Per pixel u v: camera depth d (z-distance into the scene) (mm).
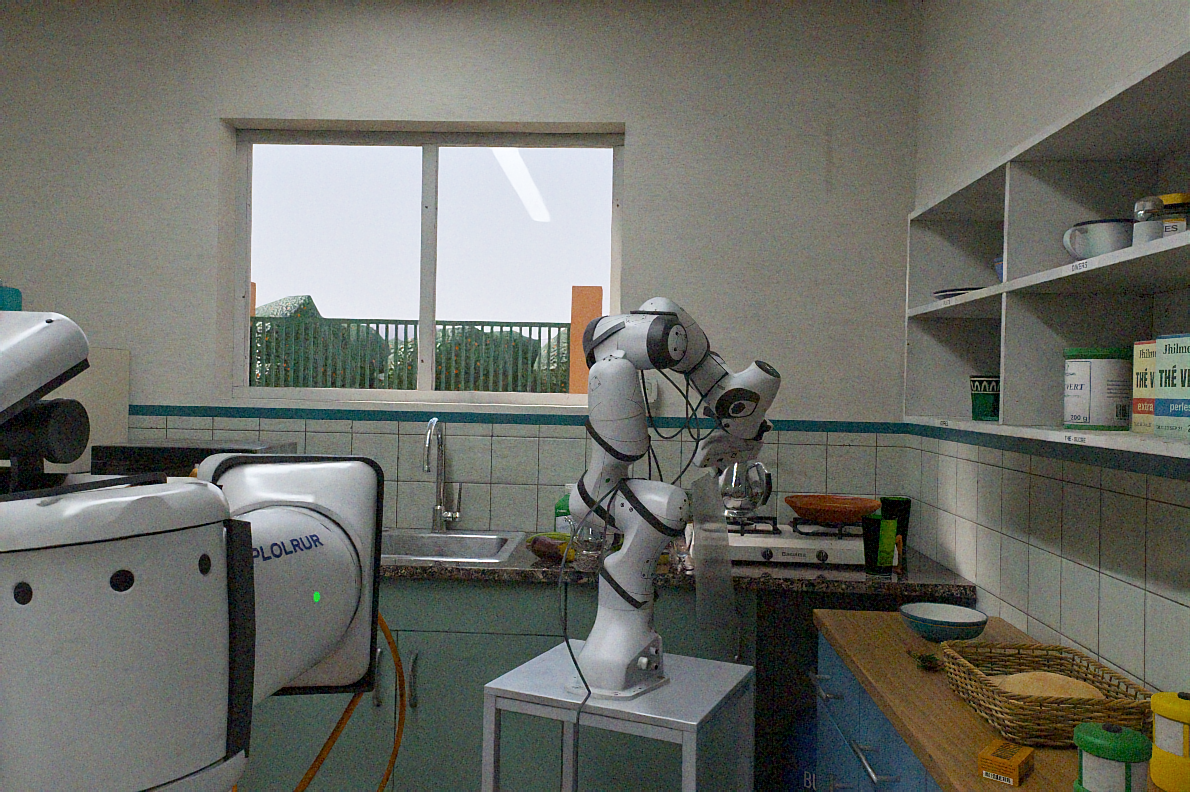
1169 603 1507
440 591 2431
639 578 1814
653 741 2402
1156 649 1542
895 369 2926
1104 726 1121
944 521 2562
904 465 2917
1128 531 1629
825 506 2528
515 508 2983
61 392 2668
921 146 2874
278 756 2454
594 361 1854
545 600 2416
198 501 370
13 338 641
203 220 3044
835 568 2488
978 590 2308
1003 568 2158
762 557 2505
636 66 2968
